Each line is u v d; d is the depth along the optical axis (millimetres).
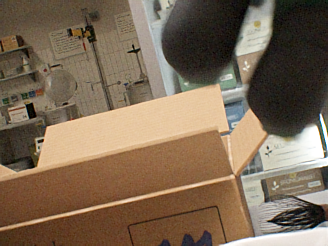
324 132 2002
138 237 453
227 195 440
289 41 70
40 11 6842
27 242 464
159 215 448
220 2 73
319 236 252
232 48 74
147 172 390
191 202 444
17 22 6905
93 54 6359
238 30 74
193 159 381
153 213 448
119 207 451
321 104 69
